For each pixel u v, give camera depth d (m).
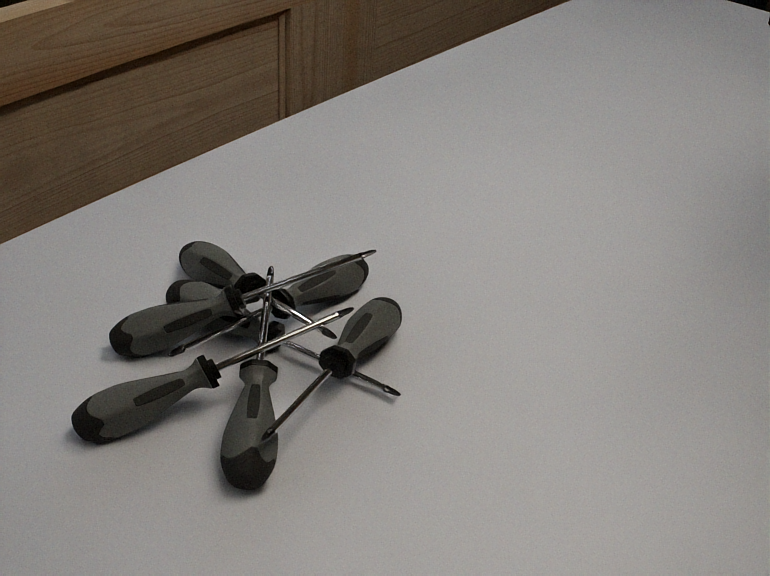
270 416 0.599
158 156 1.317
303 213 0.856
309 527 0.562
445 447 0.624
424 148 0.974
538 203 0.894
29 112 1.110
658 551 0.558
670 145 1.015
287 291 0.697
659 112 1.085
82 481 0.580
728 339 0.735
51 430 0.614
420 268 0.794
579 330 0.735
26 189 1.159
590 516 0.579
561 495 0.593
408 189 0.902
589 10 1.375
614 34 1.295
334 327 0.723
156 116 1.279
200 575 0.527
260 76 1.408
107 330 0.704
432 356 0.700
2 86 1.045
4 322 0.704
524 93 1.105
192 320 0.666
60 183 1.199
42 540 0.539
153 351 0.675
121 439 0.612
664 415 0.659
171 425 0.626
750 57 1.260
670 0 1.446
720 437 0.643
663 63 1.216
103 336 0.698
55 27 1.065
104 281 0.755
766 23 1.390
